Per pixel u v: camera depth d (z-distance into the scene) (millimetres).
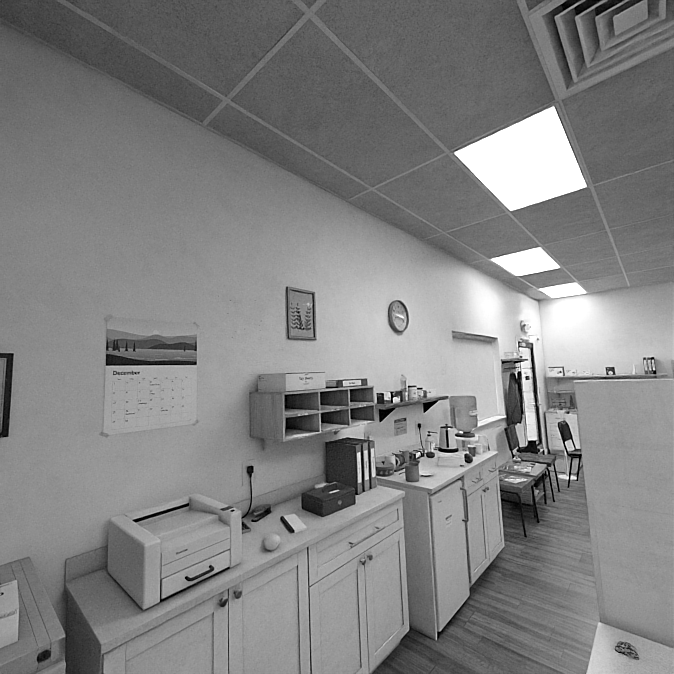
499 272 5100
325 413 2282
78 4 1292
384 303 3091
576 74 1681
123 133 1632
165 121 1787
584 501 4242
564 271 5173
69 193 1452
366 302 2896
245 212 2095
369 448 2276
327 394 2279
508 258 4446
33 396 1305
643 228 3636
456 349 4306
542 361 7091
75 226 1456
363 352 2799
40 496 1291
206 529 1348
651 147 2276
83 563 1353
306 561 1576
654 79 1731
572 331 6911
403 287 3358
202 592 1217
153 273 1668
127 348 1551
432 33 1455
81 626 1166
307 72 1620
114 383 1501
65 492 1345
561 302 7064
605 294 6589
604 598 1245
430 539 2202
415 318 3468
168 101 1758
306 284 2408
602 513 1263
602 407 1279
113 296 1534
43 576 1275
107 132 1582
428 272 3775
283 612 1468
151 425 1592
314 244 2507
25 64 1387
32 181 1367
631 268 5143
